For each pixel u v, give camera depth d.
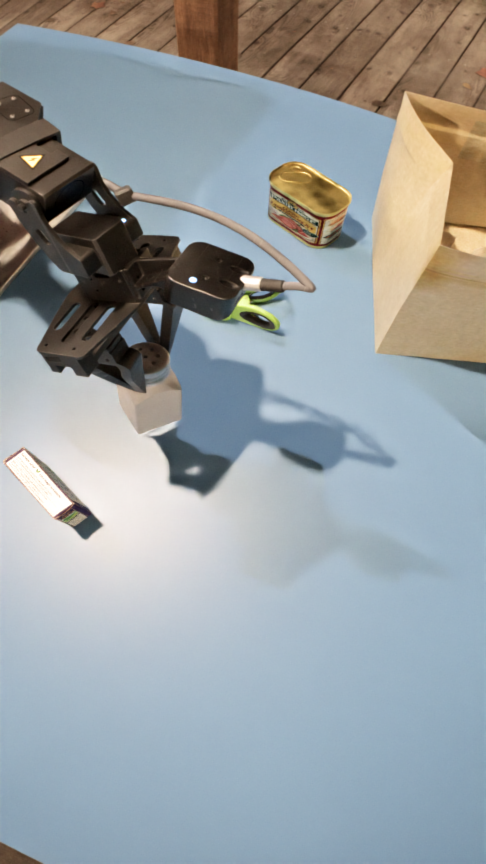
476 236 0.796
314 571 0.648
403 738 0.590
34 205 0.355
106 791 0.564
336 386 0.718
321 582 0.644
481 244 0.792
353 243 0.786
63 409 0.701
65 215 0.781
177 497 0.670
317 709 0.599
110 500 0.667
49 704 0.593
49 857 0.535
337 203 0.710
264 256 0.775
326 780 0.574
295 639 0.623
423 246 0.556
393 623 0.631
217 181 0.816
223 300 0.388
